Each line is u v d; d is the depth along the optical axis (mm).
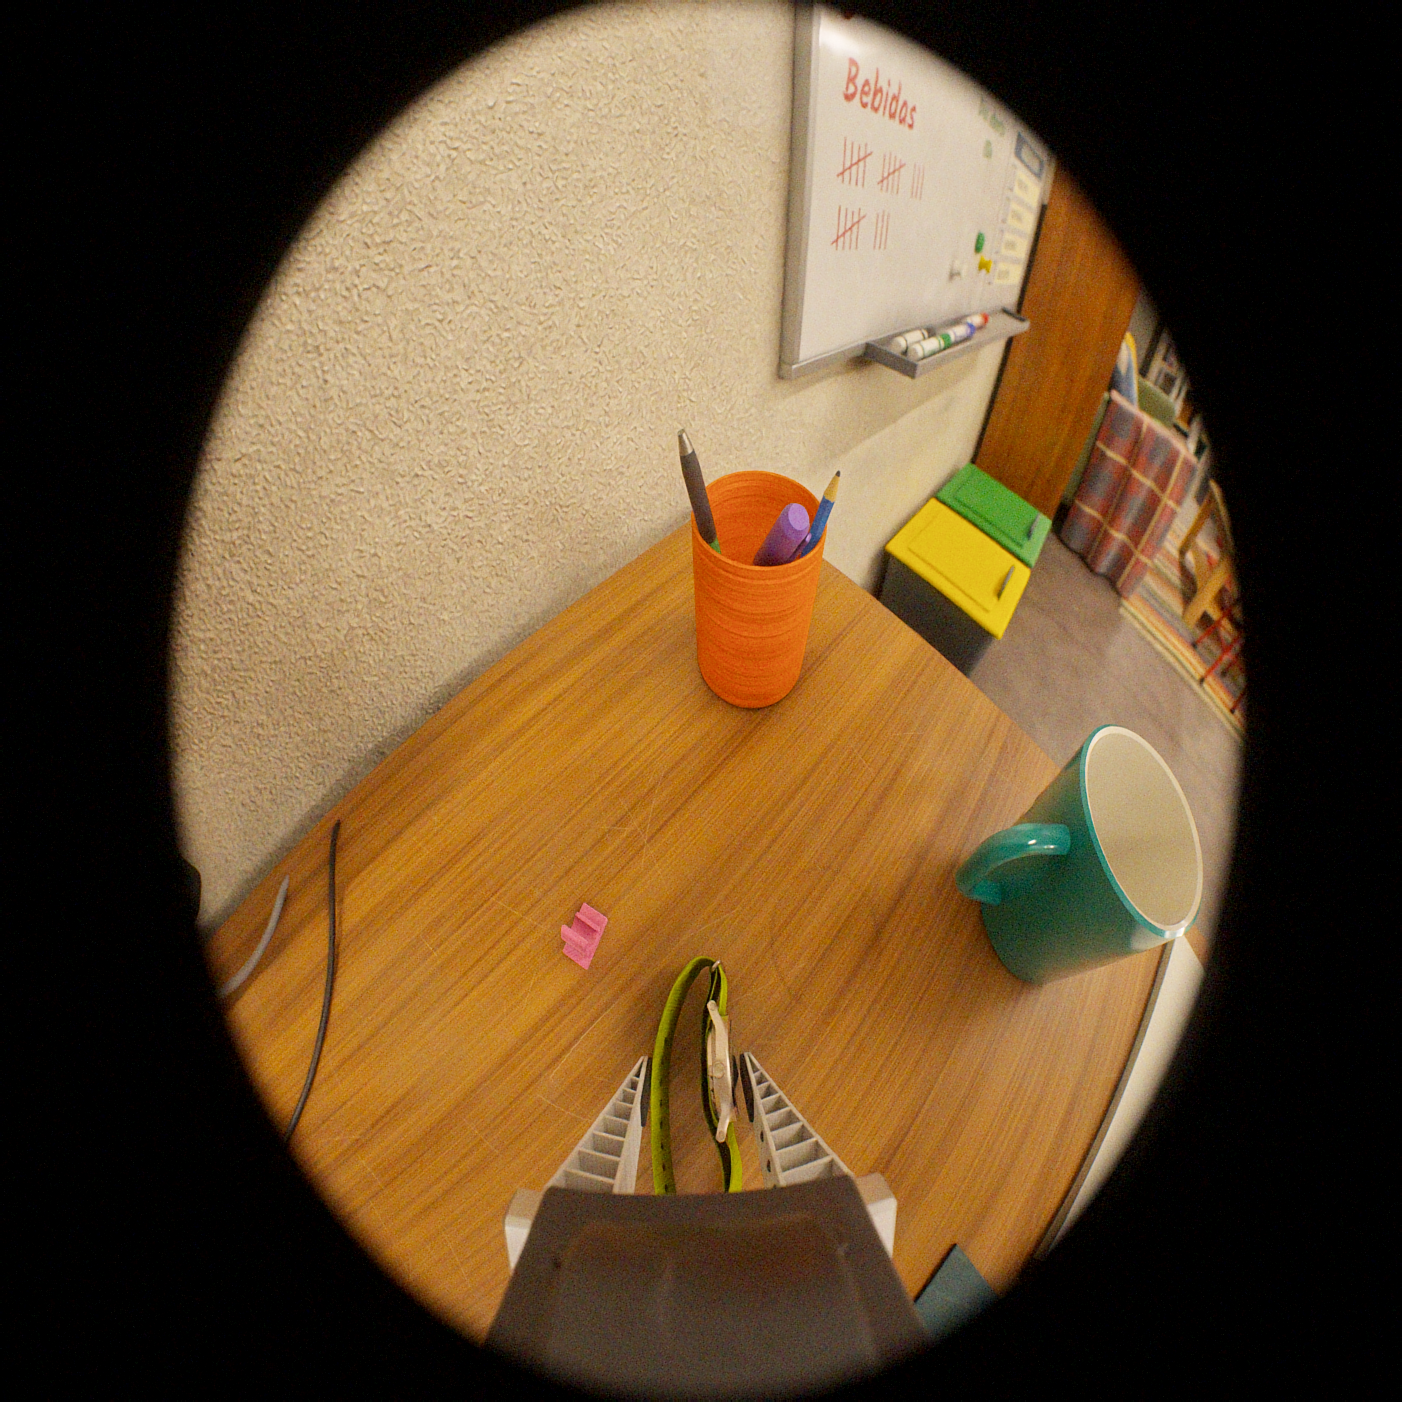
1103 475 1291
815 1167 93
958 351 474
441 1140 148
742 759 252
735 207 266
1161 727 1069
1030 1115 142
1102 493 1335
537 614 343
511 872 220
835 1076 166
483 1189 139
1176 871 117
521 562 307
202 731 160
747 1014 183
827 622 308
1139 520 1235
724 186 250
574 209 199
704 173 235
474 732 268
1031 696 1165
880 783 240
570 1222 57
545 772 252
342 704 242
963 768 242
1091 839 119
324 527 186
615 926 205
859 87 238
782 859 221
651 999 187
